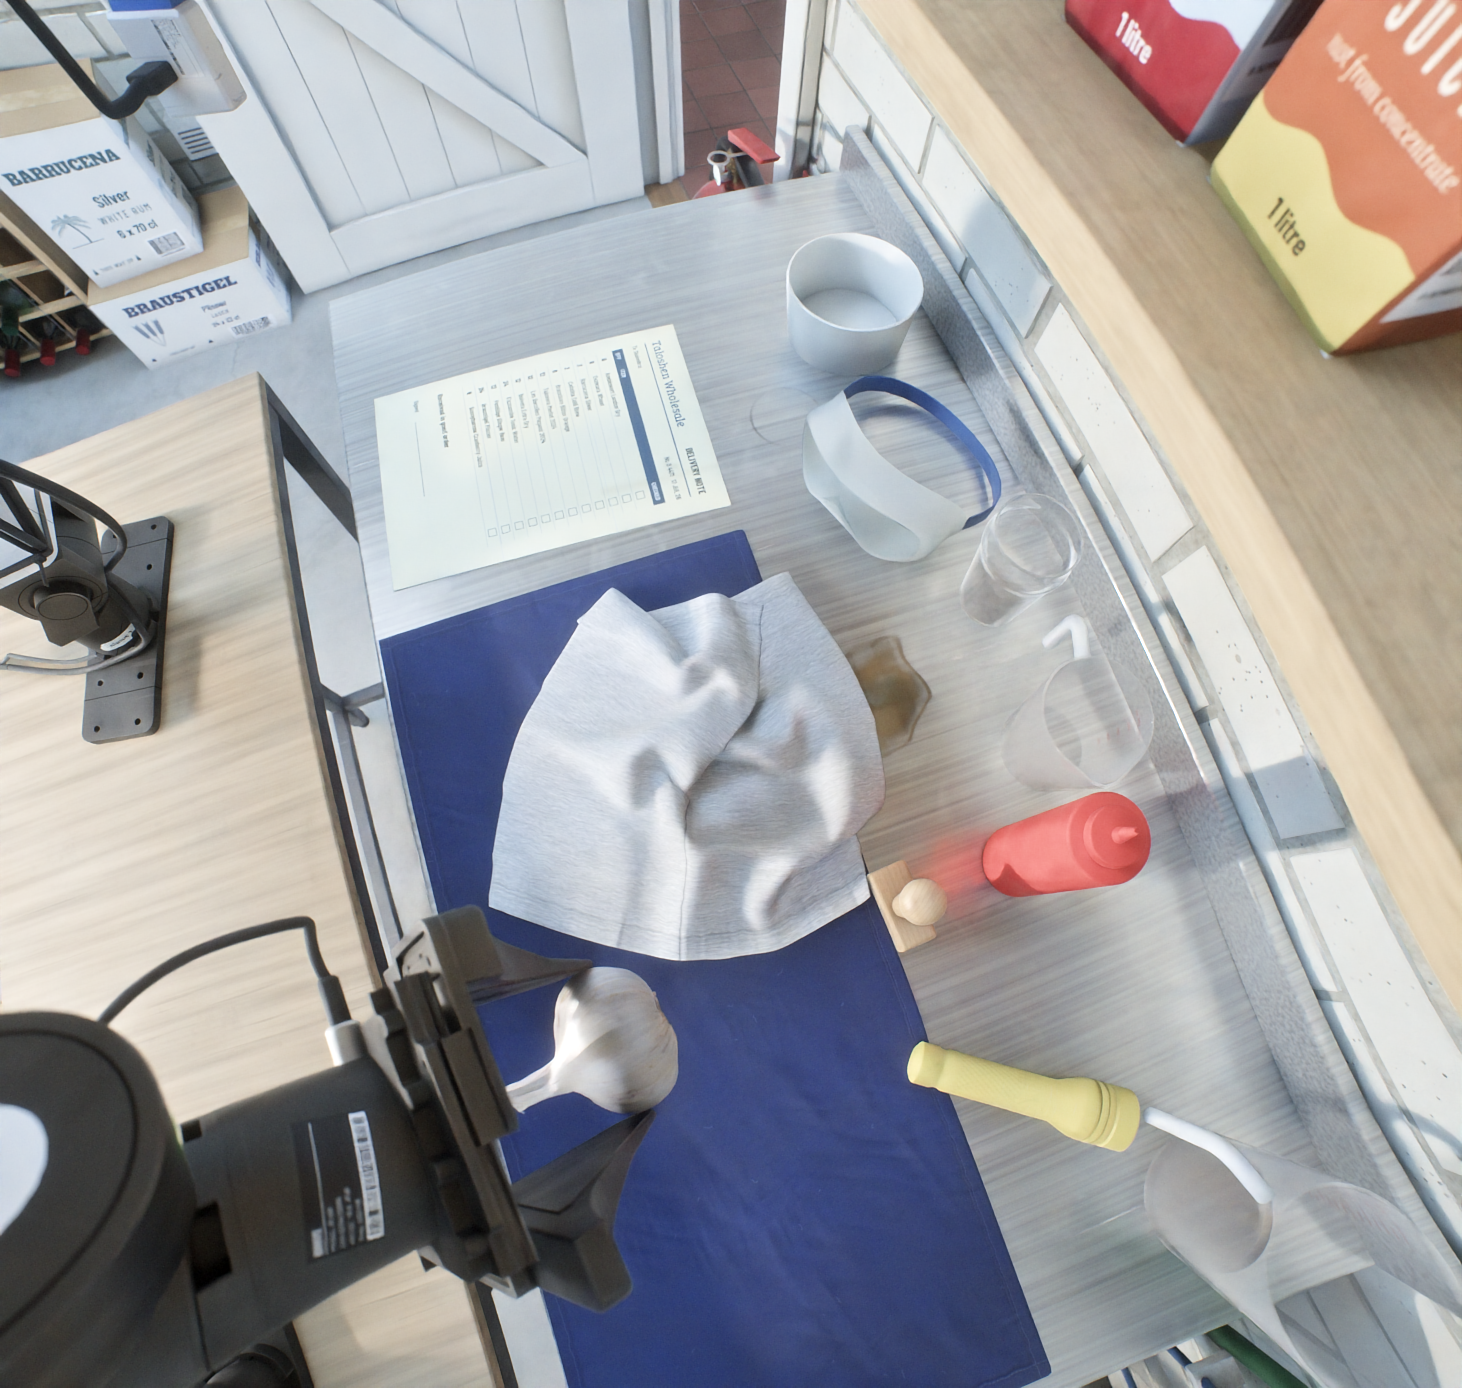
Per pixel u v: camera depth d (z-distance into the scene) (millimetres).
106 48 1456
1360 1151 474
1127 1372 1006
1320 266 173
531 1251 178
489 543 671
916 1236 505
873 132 763
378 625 650
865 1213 511
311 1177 174
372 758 1528
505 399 717
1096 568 613
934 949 570
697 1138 529
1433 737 149
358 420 715
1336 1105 483
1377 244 159
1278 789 501
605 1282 177
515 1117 188
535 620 649
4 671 599
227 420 674
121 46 1456
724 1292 494
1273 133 175
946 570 663
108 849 553
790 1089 539
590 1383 476
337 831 565
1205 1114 527
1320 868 476
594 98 1668
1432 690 152
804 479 690
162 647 602
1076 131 205
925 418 711
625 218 793
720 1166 522
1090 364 570
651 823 596
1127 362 195
